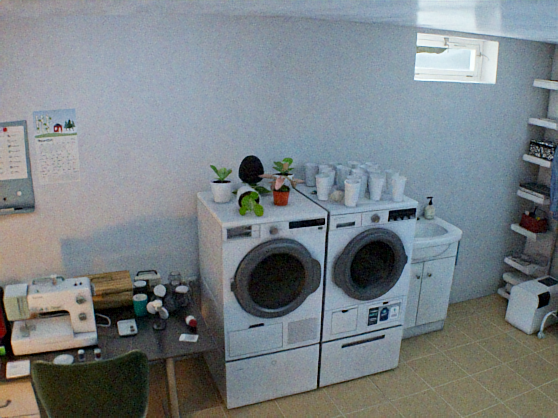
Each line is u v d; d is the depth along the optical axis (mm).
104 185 2922
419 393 3167
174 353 2315
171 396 2734
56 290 2238
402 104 3532
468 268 4283
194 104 2984
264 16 2975
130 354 2083
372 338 3276
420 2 1711
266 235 2709
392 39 3349
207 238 2973
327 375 3189
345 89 3330
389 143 3587
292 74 3159
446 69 3796
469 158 3918
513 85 3881
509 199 4235
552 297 3821
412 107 3571
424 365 3467
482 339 3784
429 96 3599
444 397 3120
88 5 1993
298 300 2873
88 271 3035
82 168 2843
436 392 3174
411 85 3514
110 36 2683
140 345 2363
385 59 3374
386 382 3283
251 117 3144
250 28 2970
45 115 2669
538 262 4190
